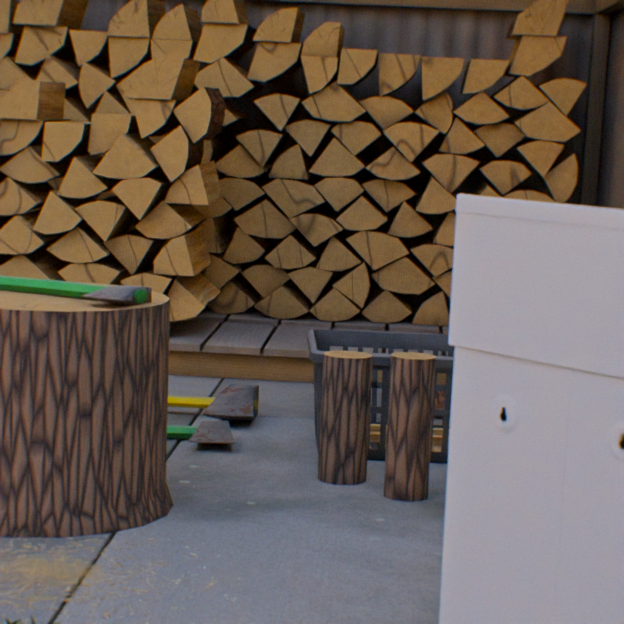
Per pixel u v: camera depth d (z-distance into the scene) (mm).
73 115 4570
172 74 4025
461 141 4536
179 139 4035
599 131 4875
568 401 1731
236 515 2763
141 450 2669
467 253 1822
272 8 4960
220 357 4102
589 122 4874
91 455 2599
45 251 4300
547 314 1741
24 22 4550
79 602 2260
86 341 2571
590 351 1700
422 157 5001
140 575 2397
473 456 1837
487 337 1806
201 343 4076
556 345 1734
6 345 2550
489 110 4509
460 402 1848
